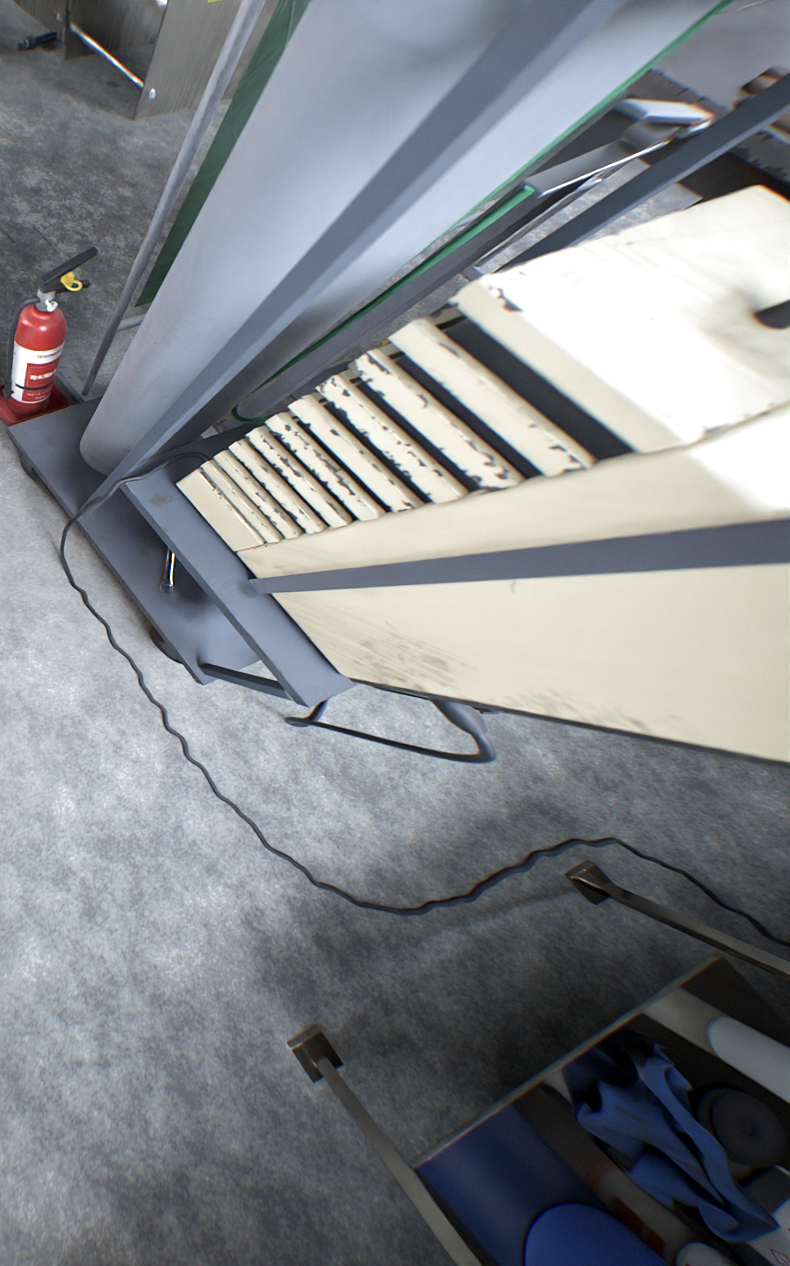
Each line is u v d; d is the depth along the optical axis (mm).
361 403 339
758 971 833
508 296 237
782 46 394
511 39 157
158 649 999
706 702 261
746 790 936
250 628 590
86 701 959
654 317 234
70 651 993
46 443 982
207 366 375
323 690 566
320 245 248
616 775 939
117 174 1529
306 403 379
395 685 482
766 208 266
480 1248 593
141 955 815
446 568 350
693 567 231
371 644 478
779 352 228
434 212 309
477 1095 764
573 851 890
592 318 233
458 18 217
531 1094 646
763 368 224
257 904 846
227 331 453
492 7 210
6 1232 695
